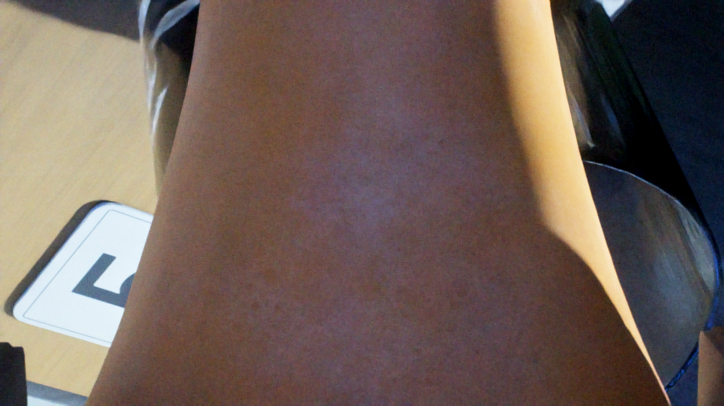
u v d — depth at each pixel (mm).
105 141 318
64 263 340
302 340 143
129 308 162
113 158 321
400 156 148
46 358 362
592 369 148
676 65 917
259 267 147
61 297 347
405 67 150
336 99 149
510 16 156
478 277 145
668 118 860
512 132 152
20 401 158
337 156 148
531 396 143
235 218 150
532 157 152
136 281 163
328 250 146
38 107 308
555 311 148
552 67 161
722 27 1007
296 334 143
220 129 155
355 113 149
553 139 156
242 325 146
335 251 145
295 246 147
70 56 301
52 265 339
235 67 156
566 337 147
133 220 334
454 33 152
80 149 318
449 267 145
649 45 912
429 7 152
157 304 155
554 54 163
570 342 147
